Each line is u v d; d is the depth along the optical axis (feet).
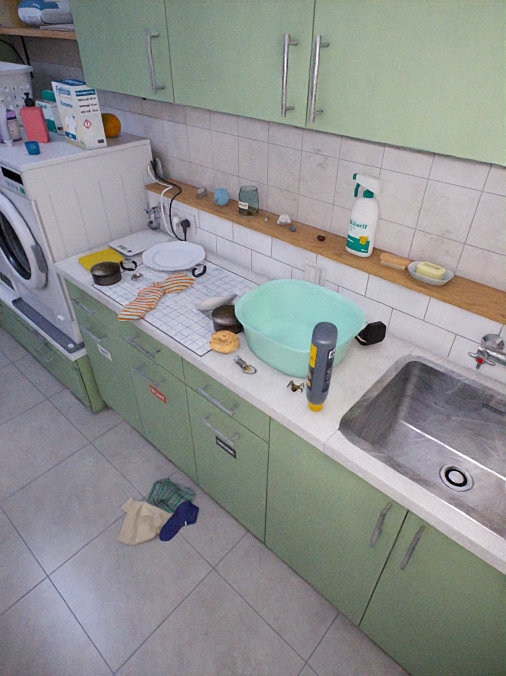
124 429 7.179
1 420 7.319
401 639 4.102
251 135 5.074
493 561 2.692
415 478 3.080
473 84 2.462
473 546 2.752
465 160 3.643
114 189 6.044
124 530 5.774
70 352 6.597
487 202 3.676
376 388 3.814
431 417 4.321
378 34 2.678
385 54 2.703
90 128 5.504
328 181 4.648
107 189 5.964
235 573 5.353
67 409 7.530
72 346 6.663
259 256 5.316
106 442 6.961
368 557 3.829
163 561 5.464
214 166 5.733
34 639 4.778
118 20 4.180
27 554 5.523
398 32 2.598
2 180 5.576
